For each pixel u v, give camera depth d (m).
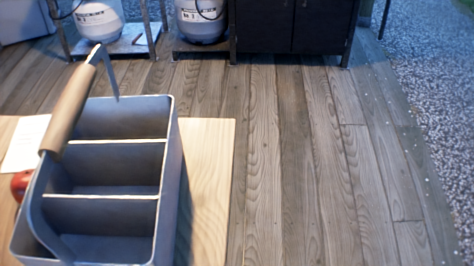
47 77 2.179
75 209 0.394
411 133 1.741
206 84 2.061
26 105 1.977
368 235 1.336
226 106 1.917
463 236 1.288
